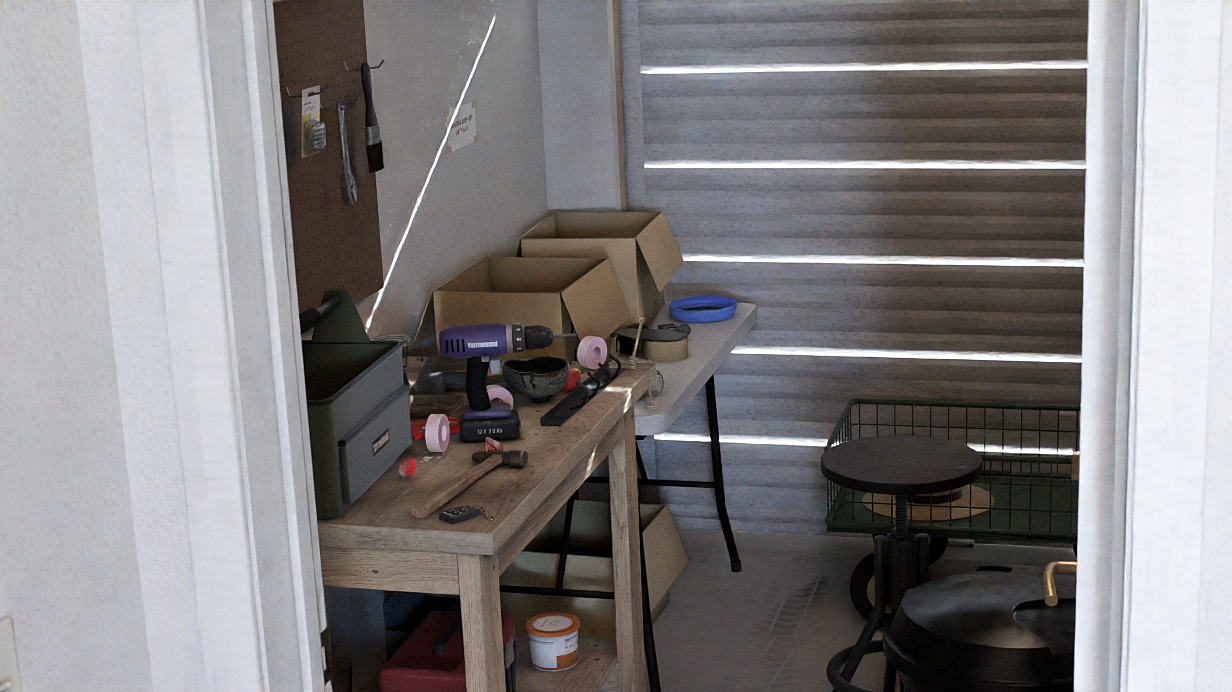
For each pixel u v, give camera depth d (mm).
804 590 4899
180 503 1770
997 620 3108
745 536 5325
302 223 3556
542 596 4507
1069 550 5100
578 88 5040
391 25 4026
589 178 5097
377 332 3997
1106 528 1683
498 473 3175
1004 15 4857
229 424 1721
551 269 4376
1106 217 1613
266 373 1774
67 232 1662
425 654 3554
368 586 3009
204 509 1744
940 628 3124
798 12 4997
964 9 4877
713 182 5162
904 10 4920
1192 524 1494
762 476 5314
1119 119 1589
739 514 5363
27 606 1615
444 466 3227
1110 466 1667
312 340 3317
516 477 3149
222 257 1691
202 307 1694
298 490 1825
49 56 1626
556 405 3523
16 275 1586
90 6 1663
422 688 3475
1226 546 1508
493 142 4698
